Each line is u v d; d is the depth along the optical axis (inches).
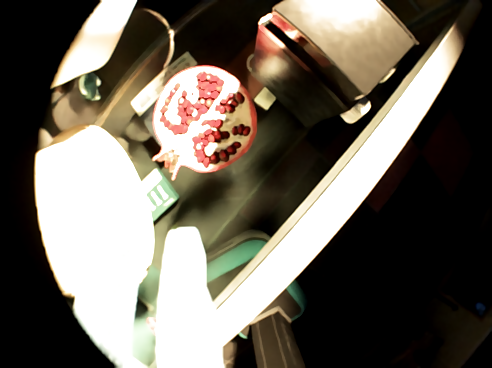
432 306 60.93
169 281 2.21
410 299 61.36
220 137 7.75
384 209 54.92
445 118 57.51
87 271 5.31
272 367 25.88
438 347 46.53
